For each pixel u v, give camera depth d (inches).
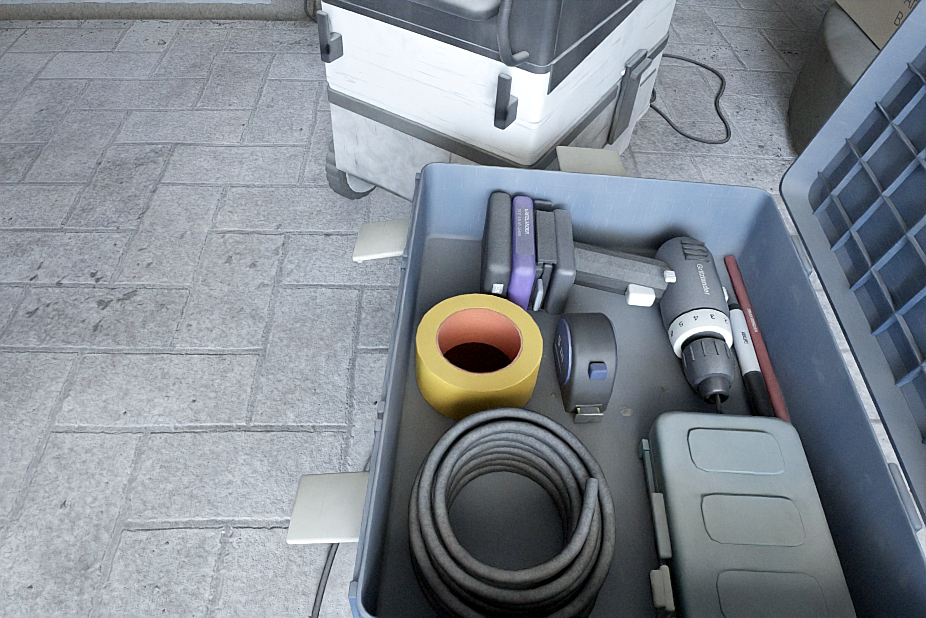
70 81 52.60
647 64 37.37
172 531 27.71
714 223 27.41
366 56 32.09
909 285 20.05
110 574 26.27
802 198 25.59
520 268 23.34
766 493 18.96
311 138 48.41
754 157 50.04
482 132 31.04
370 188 43.47
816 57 48.67
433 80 30.73
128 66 54.63
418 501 17.60
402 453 21.26
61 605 25.27
